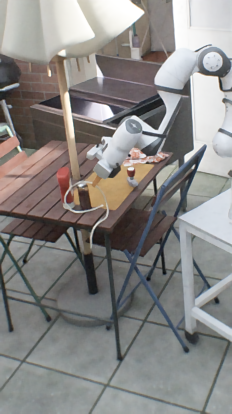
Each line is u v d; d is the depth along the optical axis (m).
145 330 2.633
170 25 7.137
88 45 2.208
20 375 2.441
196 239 3.289
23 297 2.927
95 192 2.410
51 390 2.352
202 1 3.632
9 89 3.991
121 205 2.293
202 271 3.007
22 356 2.543
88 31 2.037
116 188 2.428
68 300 2.800
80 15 2.036
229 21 3.499
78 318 2.685
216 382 2.321
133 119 2.047
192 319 2.468
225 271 2.991
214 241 2.154
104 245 2.495
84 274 3.066
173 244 3.261
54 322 2.736
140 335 2.605
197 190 3.828
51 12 2.047
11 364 2.503
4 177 2.620
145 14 7.109
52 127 3.308
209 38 3.606
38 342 2.619
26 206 2.349
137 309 2.771
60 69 2.345
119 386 2.342
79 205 2.321
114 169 2.120
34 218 2.323
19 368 2.478
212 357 2.447
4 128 2.855
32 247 3.350
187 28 3.673
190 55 2.040
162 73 2.057
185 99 3.284
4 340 2.646
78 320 2.680
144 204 3.712
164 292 2.873
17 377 2.432
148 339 2.578
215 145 2.073
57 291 2.950
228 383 2.311
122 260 3.159
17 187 2.515
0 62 4.009
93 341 2.594
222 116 3.790
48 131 3.349
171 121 2.089
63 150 2.852
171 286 2.913
